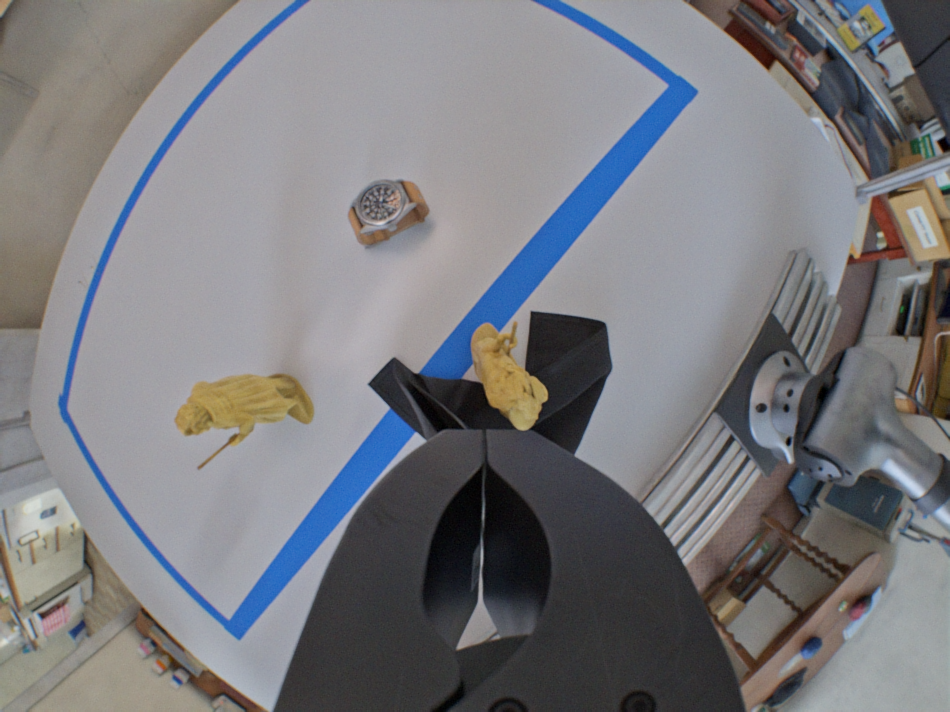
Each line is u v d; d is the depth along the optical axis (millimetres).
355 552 50
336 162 302
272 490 322
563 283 306
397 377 262
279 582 329
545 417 296
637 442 313
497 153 299
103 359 318
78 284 313
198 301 311
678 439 312
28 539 615
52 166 376
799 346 276
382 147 300
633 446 313
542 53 290
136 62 416
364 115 298
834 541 933
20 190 305
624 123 294
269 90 296
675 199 298
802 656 465
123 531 335
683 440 308
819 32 342
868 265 1131
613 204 300
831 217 292
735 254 300
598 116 295
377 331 310
